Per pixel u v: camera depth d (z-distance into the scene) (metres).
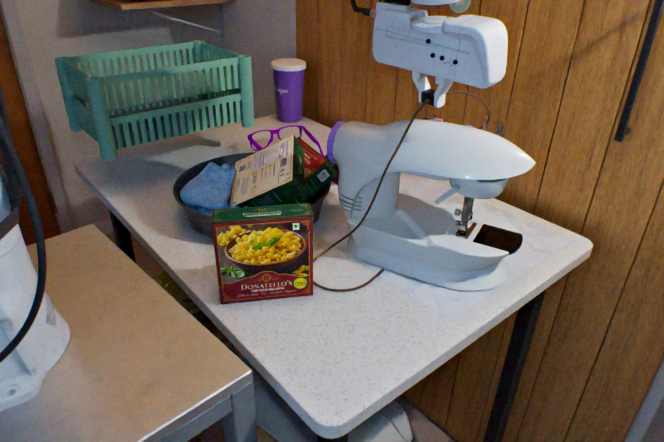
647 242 0.825
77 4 1.853
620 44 0.766
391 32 0.692
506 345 1.131
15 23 1.744
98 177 1.044
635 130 0.787
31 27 1.788
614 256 0.875
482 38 0.580
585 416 1.022
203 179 0.949
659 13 0.688
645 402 0.986
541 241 0.859
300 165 0.894
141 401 0.509
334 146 0.772
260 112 1.776
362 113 1.266
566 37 0.826
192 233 0.859
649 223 0.813
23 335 0.481
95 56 1.042
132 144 0.966
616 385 0.947
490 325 0.689
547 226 0.905
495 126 0.982
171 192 0.991
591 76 0.814
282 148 0.912
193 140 1.236
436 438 1.392
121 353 0.566
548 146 0.910
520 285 0.750
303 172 0.895
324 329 0.659
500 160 0.667
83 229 0.797
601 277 0.906
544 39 0.855
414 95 1.117
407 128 0.702
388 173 0.765
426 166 0.689
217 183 0.949
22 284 0.510
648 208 0.807
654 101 0.754
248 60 1.035
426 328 0.664
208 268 0.772
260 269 0.681
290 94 1.319
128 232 1.194
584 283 0.936
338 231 0.874
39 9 1.782
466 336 0.653
